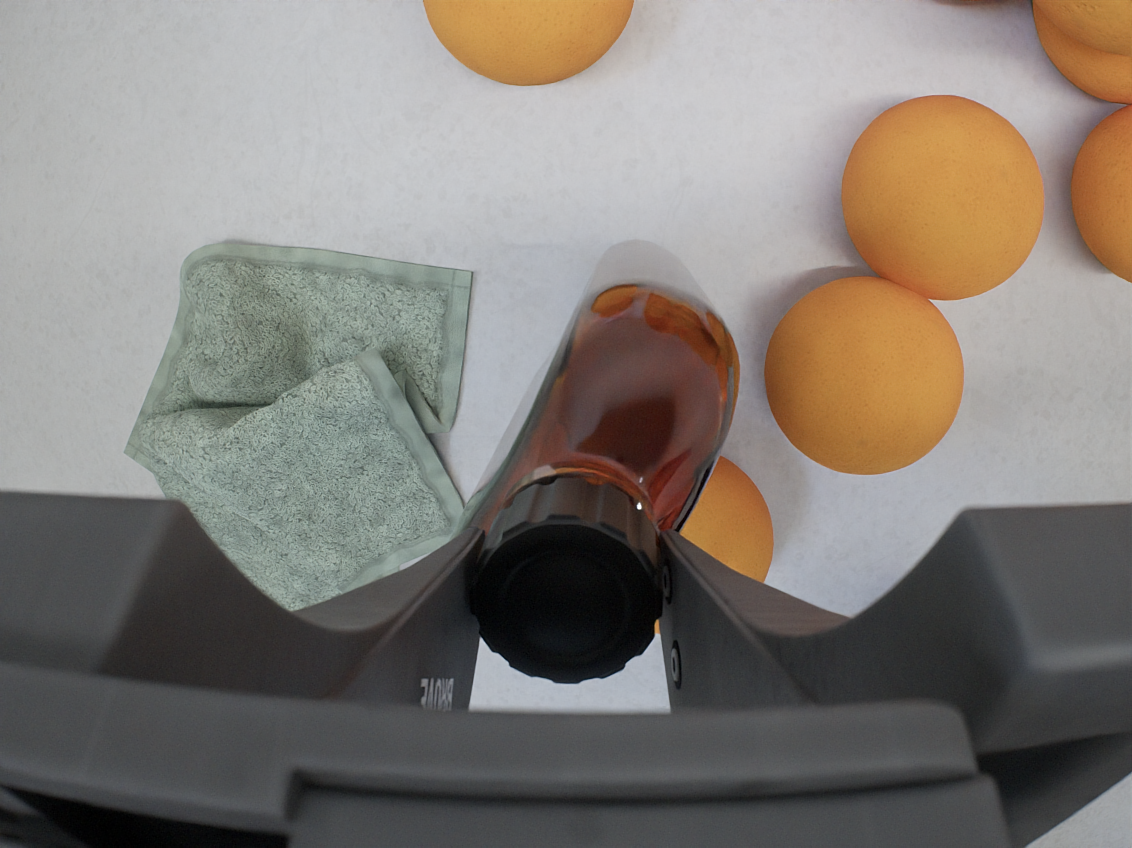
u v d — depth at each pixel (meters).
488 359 0.331
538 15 0.227
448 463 0.347
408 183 0.312
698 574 0.112
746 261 0.310
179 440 0.290
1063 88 0.274
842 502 0.337
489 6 0.226
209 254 0.303
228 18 0.295
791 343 0.268
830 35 0.280
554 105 0.298
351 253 0.322
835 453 0.267
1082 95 0.274
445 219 0.315
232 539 0.347
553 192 0.308
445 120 0.303
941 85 0.281
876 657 0.050
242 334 0.299
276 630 0.053
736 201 0.303
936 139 0.229
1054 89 0.275
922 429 0.253
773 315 0.315
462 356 0.327
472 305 0.325
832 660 0.059
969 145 0.225
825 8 0.277
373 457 0.326
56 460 0.367
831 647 0.059
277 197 0.317
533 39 0.234
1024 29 0.269
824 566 0.347
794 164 0.297
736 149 0.297
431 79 0.298
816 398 0.259
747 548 0.276
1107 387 0.310
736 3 0.280
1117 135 0.236
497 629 0.125
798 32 0.281
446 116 0.302
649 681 0.373
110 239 0.329
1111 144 0.237
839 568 0.347
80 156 0.318
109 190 0.322
